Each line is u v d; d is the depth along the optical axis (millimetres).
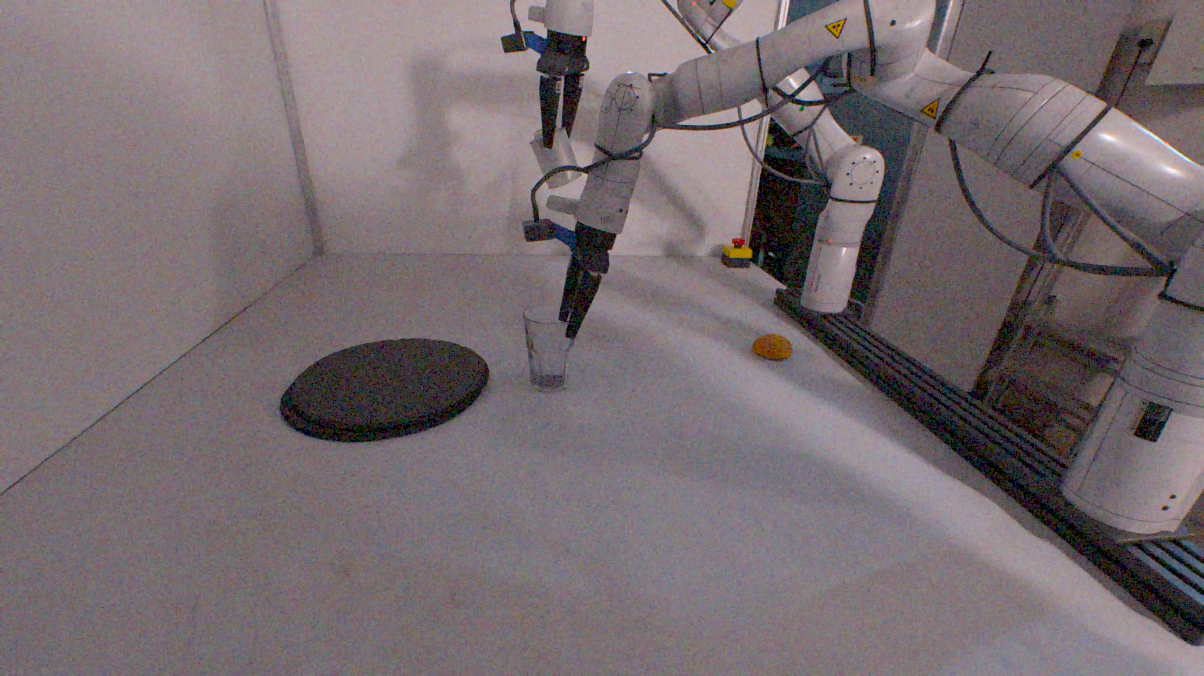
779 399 877
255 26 1194
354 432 719
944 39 1710
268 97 1247
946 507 652
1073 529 603
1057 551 593
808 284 1139
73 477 627
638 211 1604
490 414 794
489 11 1325
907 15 578
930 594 531
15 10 627
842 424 815
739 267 1590
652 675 442
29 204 639
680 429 781
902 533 607
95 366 730
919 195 1939
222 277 1041
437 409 762
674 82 686
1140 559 533
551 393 859
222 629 461
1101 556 568
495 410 805
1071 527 606
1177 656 481
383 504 610
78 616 466
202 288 976
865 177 1008
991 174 1946
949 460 742
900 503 655
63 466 643
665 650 463
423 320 1110
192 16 965
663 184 1578
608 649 461
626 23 1379
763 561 560
